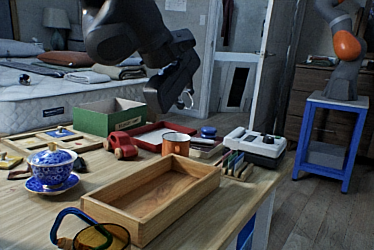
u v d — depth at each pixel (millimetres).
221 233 658
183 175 869
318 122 3114
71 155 770
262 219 1108
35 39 4333
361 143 2983
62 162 733
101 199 688
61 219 541
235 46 5652
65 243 552
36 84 2506
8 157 902
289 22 3399
